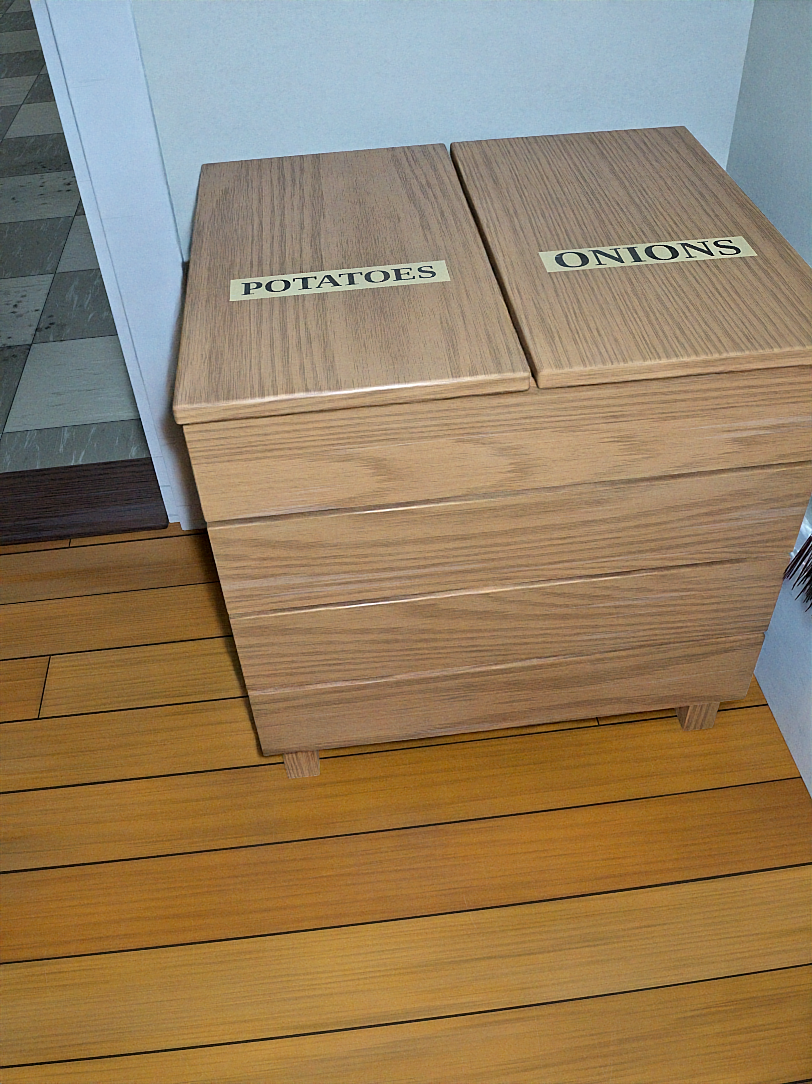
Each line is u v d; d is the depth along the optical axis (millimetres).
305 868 824
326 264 682
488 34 819
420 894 803
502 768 889
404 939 776
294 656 752
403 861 826
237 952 773
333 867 824
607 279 651
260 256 695
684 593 752
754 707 926
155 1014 738
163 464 1093
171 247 901
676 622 775
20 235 1748
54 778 899
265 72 821
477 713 829
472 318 621
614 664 804
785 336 592
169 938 783
